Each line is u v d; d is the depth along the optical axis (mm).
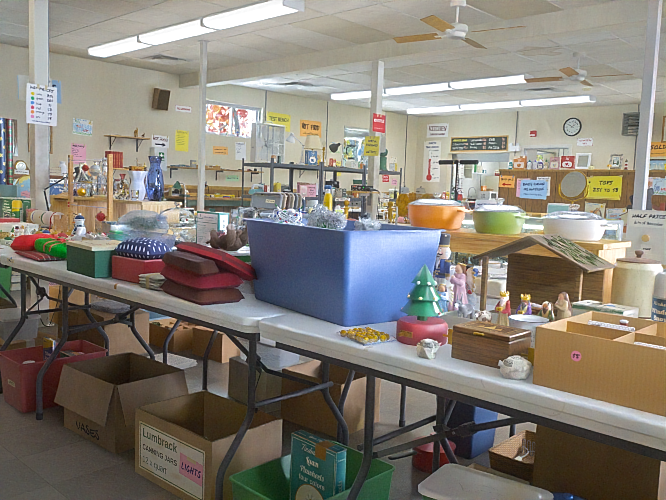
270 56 8258
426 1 5641
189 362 3867
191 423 2620
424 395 3494
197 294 1889
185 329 4249
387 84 10101
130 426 2645
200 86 7528
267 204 6152
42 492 2260
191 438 2196
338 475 1883
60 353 3329
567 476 2229
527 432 2783
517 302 1941
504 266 2750
